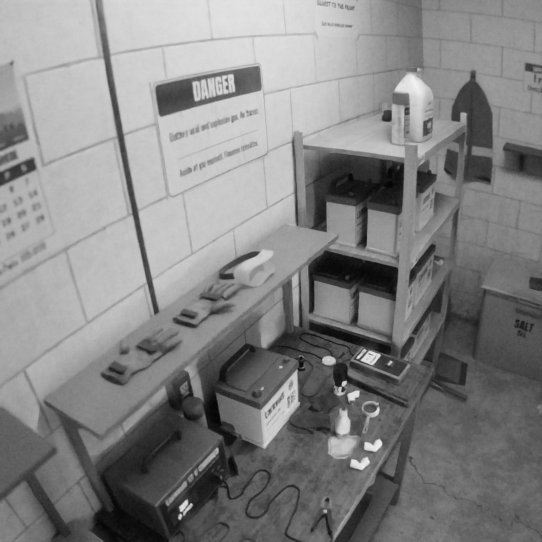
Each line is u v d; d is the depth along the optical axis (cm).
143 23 94.7
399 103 146.6
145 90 104.1
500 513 214.0
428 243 184.3
